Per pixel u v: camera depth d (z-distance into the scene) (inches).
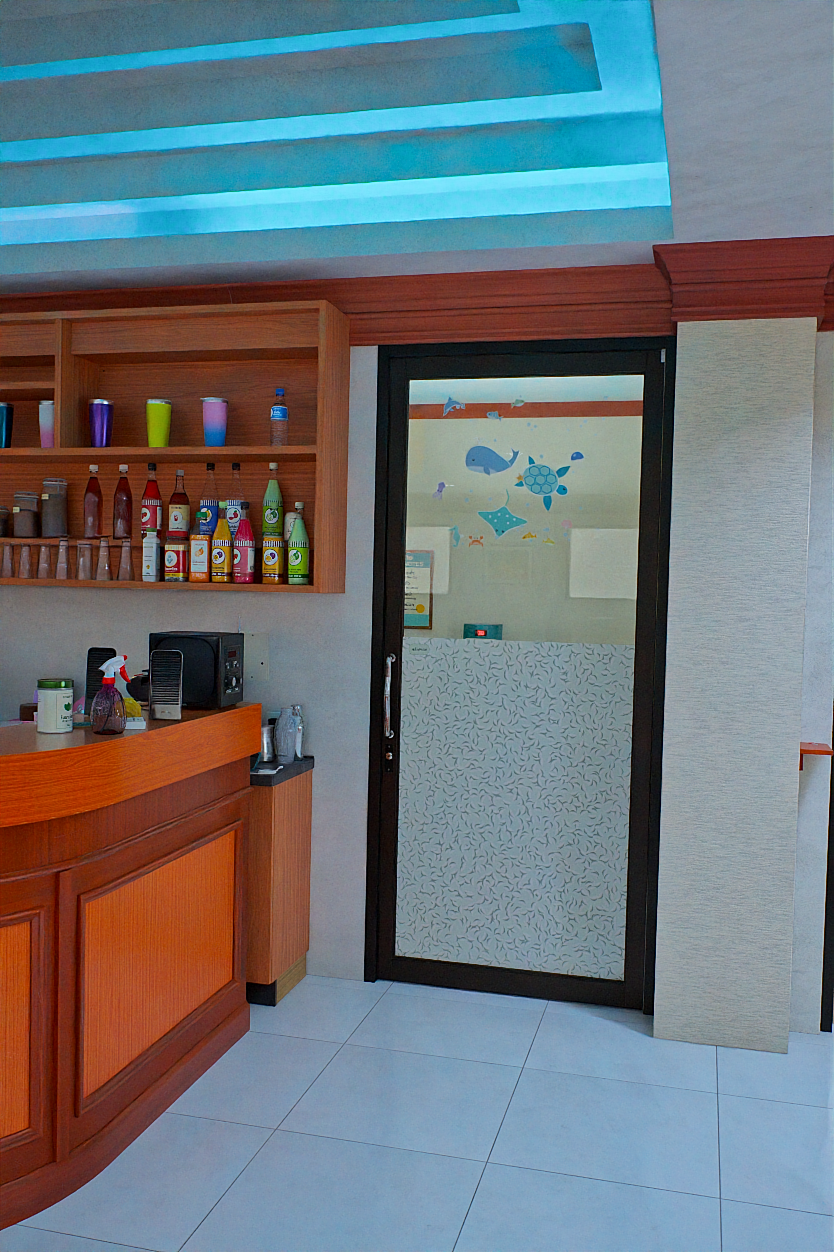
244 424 167.64
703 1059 141.54
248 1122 122.14
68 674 177.08
